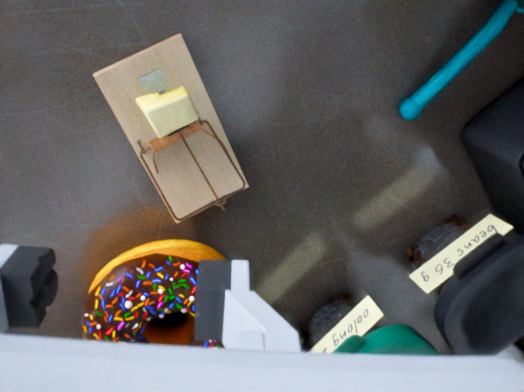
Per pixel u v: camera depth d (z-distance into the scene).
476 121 0.332
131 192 0.279
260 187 0.306
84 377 0.082
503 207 0.359
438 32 0.302
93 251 0.286
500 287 0.307
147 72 0.248
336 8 0.274
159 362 0.087
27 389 0.078
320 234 0.337
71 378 0.081
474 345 0.321
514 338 0.332
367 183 0.332
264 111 0.285
